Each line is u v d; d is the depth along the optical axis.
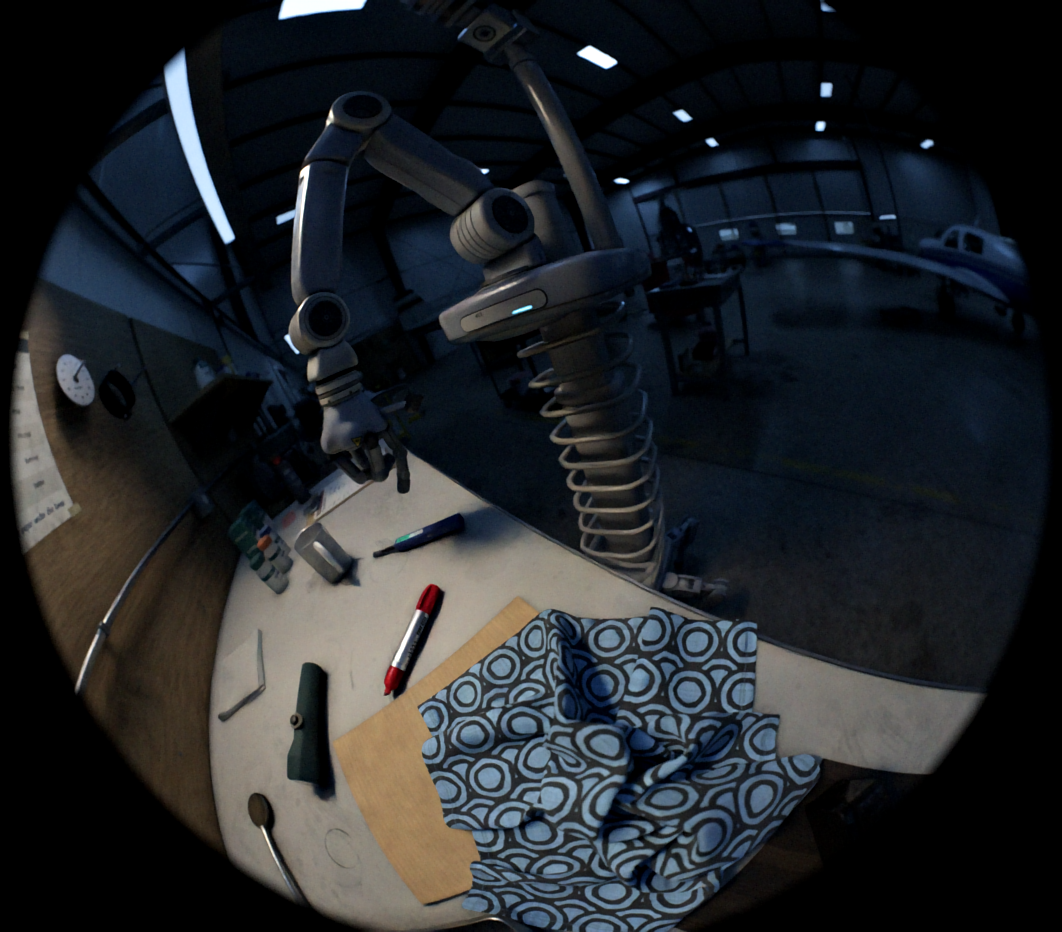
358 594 0.369
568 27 1.899
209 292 1.866
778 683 0.120
